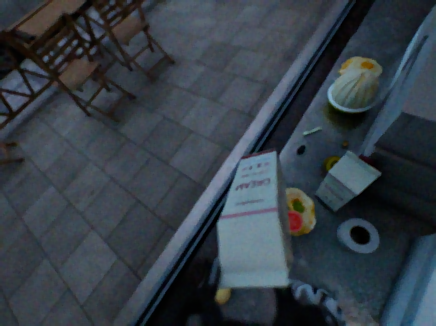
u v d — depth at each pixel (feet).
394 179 1.415
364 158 1.261
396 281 1.508
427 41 1.416
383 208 1.749
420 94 1.008
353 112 2.058
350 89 1.945
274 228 0.644
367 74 1.891
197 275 3.390
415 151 1.144
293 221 1.753
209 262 3.439
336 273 1.619
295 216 1.768
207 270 0.674
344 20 5.350
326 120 2.248
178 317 0.495
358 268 1.603
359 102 1.972
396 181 1.420
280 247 0.618
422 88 1.021
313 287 1.612
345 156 1.301
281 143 4.144
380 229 1.686
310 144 2.162
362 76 1.909
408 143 1.128
